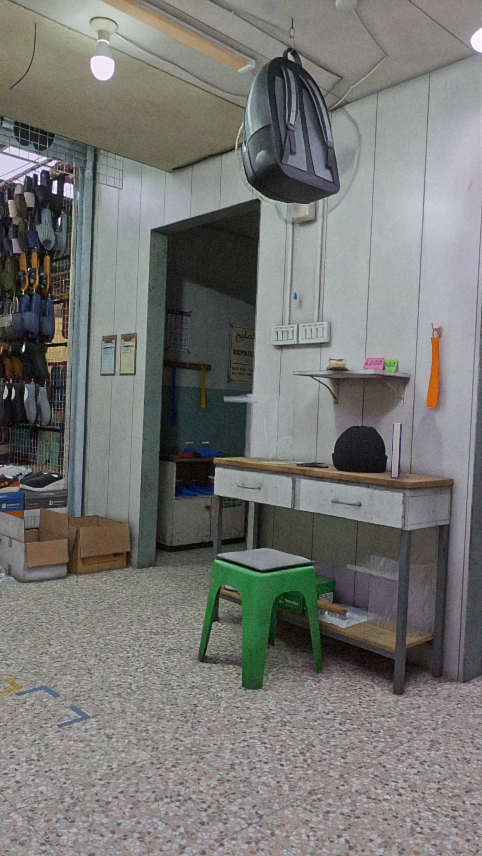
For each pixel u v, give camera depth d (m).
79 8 2.339
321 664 2.584
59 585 3.647
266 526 3.302
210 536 4.772
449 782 1.831
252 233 5.385
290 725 2.125
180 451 5.105
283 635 2.983
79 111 3.148
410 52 2.531
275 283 3.280
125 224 4.256
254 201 3.419
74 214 4.596
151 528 4.153
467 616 2.520
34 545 3.687
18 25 2.450
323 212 3.063
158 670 2.525
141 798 1.695
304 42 2.493
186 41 2.464
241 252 5.431
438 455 2.619
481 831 1.618
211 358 5.270
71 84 2.885
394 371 2.658
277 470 2.826
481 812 1.697
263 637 2.415
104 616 3.144
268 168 2.202
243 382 5.506
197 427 5.207
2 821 1.578
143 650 2.726
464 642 2.524
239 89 2.879
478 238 2.510
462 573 2.538
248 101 2.284
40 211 4.843
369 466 2.638
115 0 2.233
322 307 3.060
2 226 5.081
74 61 2.690
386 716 2.218
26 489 4.191
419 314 2.690
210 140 3.422
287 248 3.224
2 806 1.637
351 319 2.938
